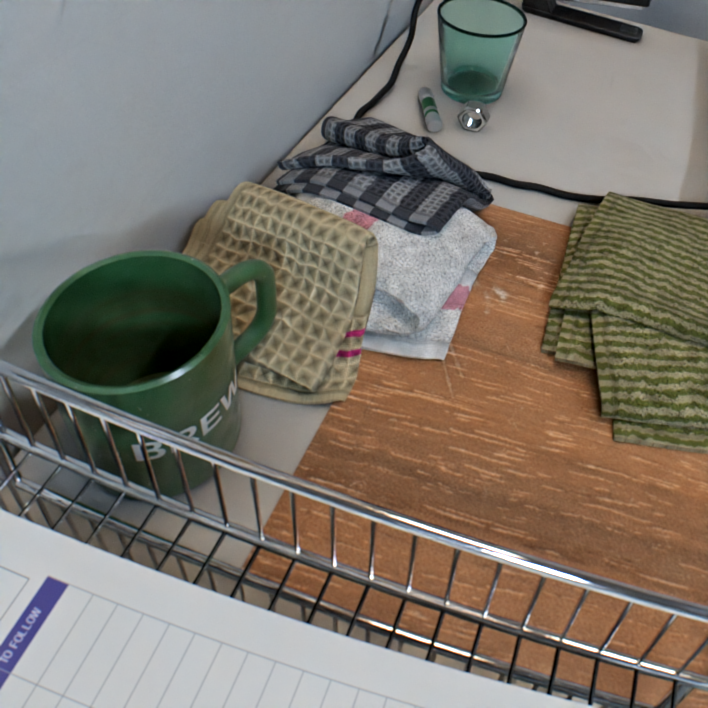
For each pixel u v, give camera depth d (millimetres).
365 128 532
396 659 211
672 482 386
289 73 570
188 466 319
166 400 286
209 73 457
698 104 744
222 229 438
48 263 351
